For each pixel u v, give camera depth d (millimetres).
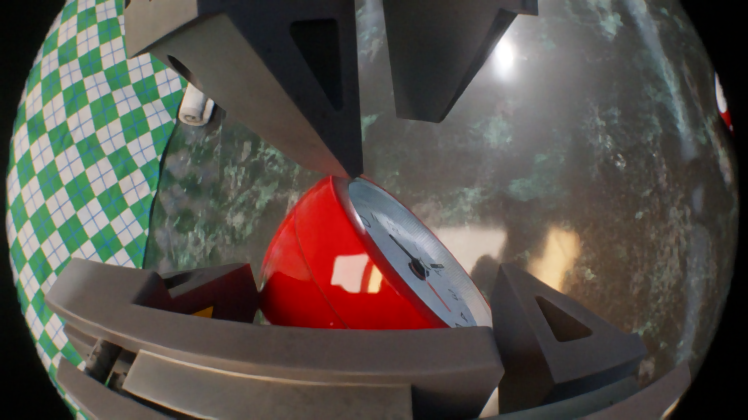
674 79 189
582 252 220
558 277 226
